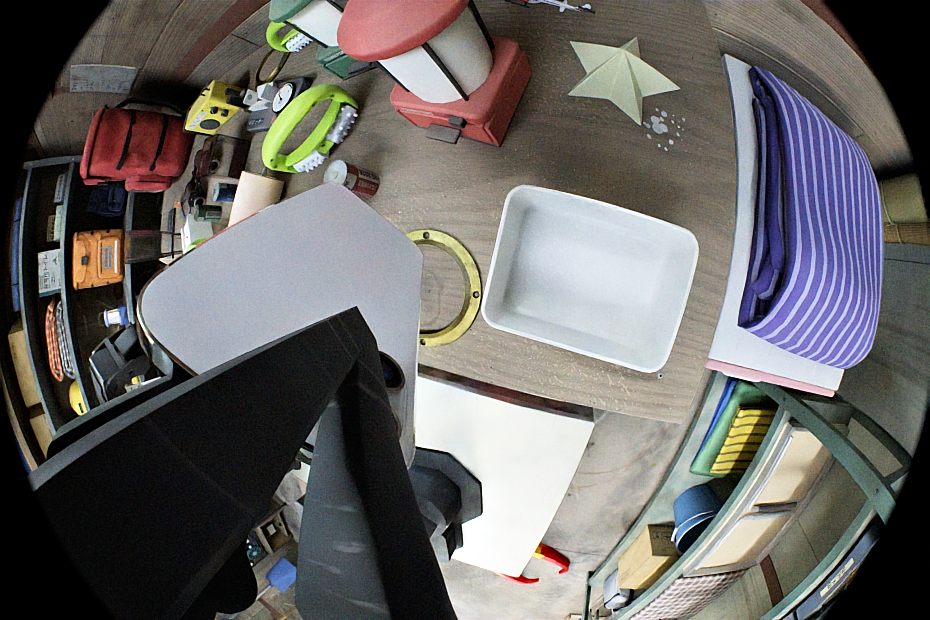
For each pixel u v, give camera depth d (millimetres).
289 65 346
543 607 1315
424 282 316
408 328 102
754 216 262
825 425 222
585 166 244
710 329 225
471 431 462
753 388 652
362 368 52
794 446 359
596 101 227
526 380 295
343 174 262
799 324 198
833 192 139
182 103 497
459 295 305
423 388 478
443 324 316
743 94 221
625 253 242
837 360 173
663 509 896
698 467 764
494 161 272
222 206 446
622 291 248
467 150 278
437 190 295
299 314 66
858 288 124
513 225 244
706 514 647
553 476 427
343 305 83
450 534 485
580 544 1153
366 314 89
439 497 435
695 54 170
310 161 320
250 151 397
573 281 262
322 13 173
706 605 434
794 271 180
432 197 298
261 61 373
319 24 188
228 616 901
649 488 1005
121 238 750
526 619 1393
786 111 146
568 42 220
